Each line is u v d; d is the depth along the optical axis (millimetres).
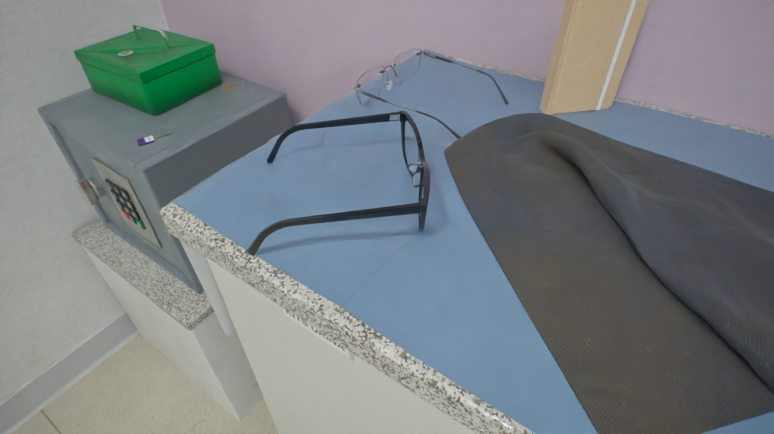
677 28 464
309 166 427
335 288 312
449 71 589
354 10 694
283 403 587
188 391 1141
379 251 339
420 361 269
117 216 919
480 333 283
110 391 1143
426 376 263
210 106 802
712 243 322
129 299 1032
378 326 288
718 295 285
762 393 249
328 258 334
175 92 789
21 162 886
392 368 280
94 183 852
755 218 359
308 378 463
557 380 258
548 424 239
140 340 1259
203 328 844
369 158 436
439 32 629
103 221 985
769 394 248
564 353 270
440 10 610
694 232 334
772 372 244
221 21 903
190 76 804
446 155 419
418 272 323
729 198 380
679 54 476
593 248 337
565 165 420
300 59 828
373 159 434
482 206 376
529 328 285
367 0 670
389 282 316
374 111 506
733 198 380
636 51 498
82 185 841
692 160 426
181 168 709
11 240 925
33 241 961
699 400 246
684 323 284
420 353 273
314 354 411
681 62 479
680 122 481
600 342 275
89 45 908
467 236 351
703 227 336
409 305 300
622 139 456
